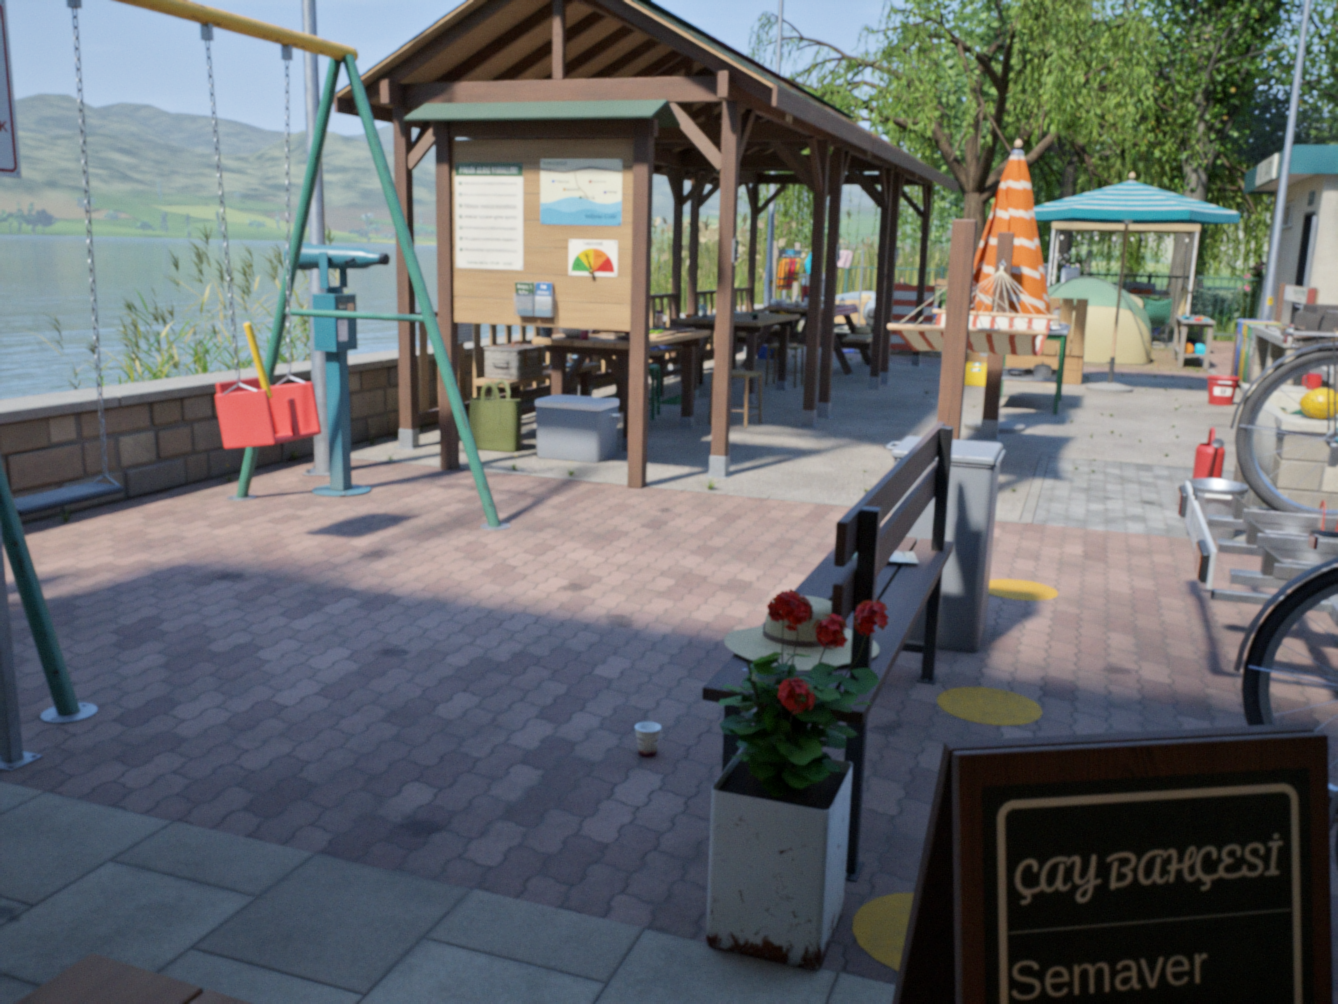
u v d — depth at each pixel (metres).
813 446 8.478
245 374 7.062
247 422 5.099
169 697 3.555
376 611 4.433
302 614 4.374
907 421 9.881
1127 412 10.852
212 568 4.950
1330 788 2.962
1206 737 1.483
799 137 9.039
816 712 2.227
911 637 4.199
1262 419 6.478
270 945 2.321
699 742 3.332
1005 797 1.408
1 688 3.031
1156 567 5.373
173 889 2.511
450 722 3.425
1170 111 21.600
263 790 2.972
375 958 2.288
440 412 7.172
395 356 8.416
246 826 2.788
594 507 6.302
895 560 3.572
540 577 4.946
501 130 6.699
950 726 3.493
